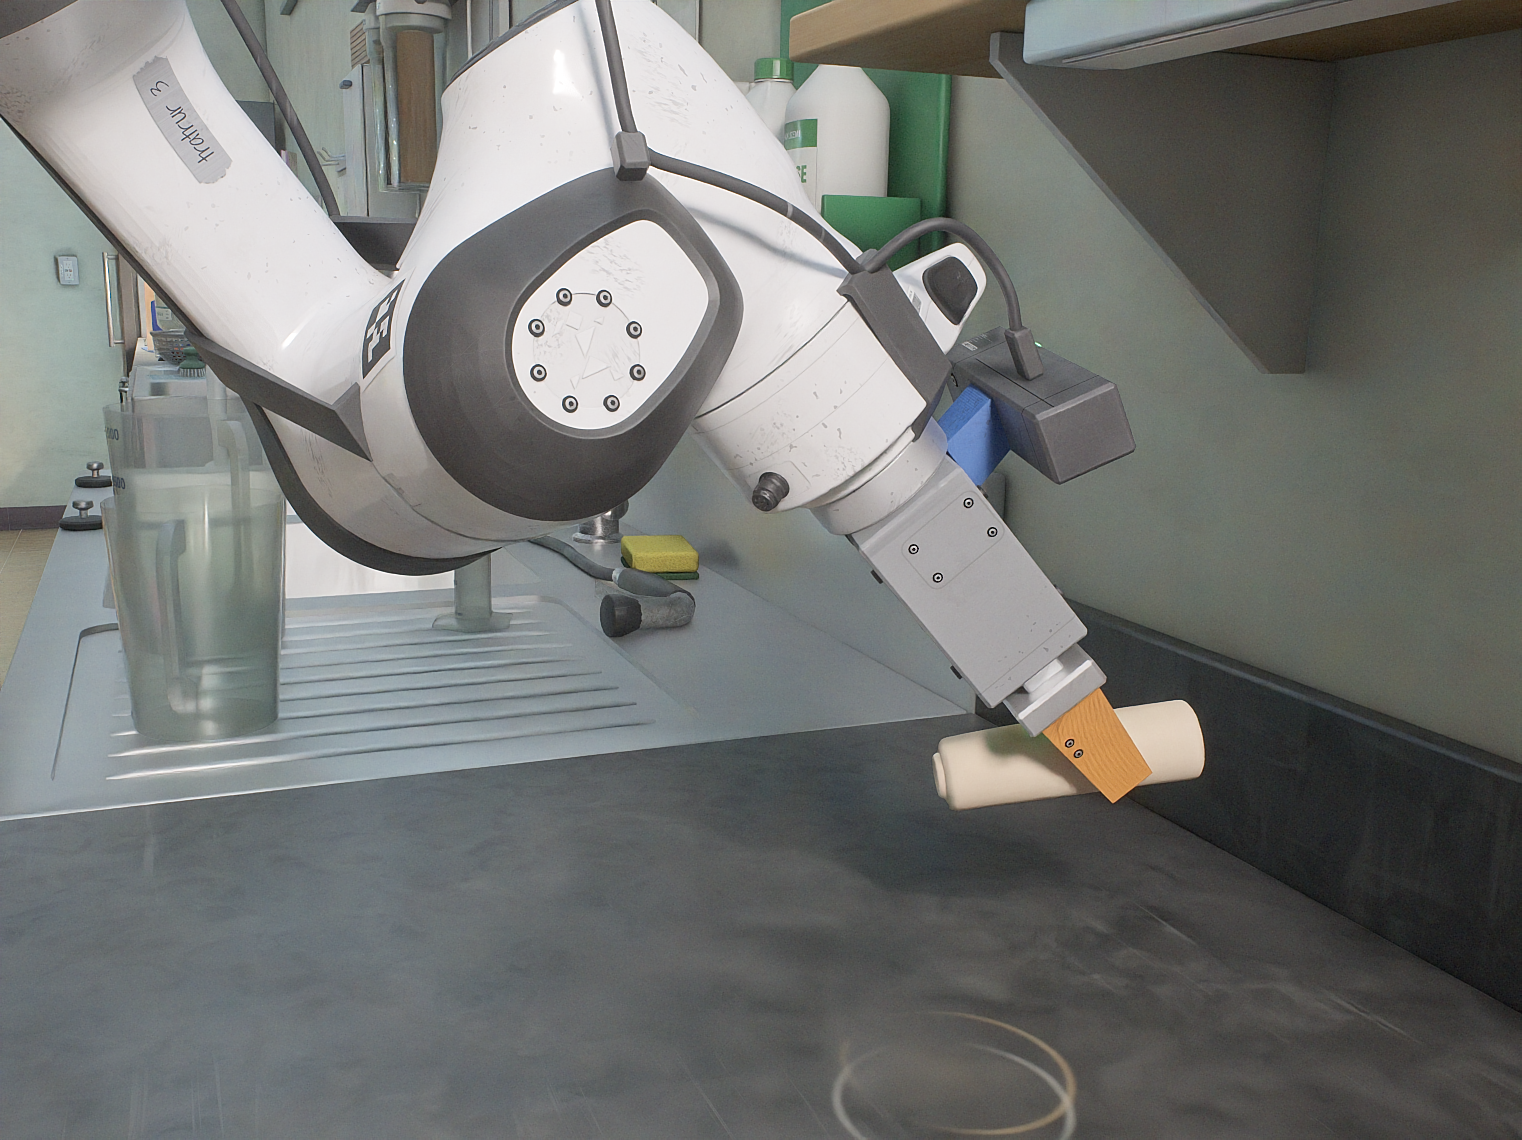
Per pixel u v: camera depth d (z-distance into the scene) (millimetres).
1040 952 660
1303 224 711
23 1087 537
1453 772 641
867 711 1021
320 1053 563
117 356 6592
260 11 6532
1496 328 631
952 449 523
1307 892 730
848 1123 524
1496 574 639
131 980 618
